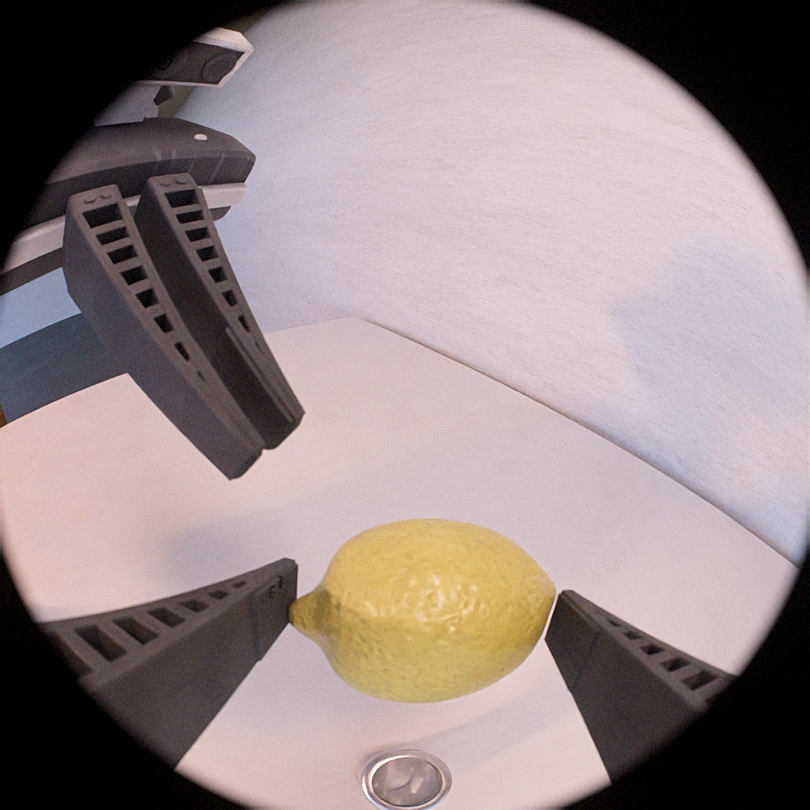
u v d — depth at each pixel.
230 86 1.352
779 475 0.378
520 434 0.632
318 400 0.637
